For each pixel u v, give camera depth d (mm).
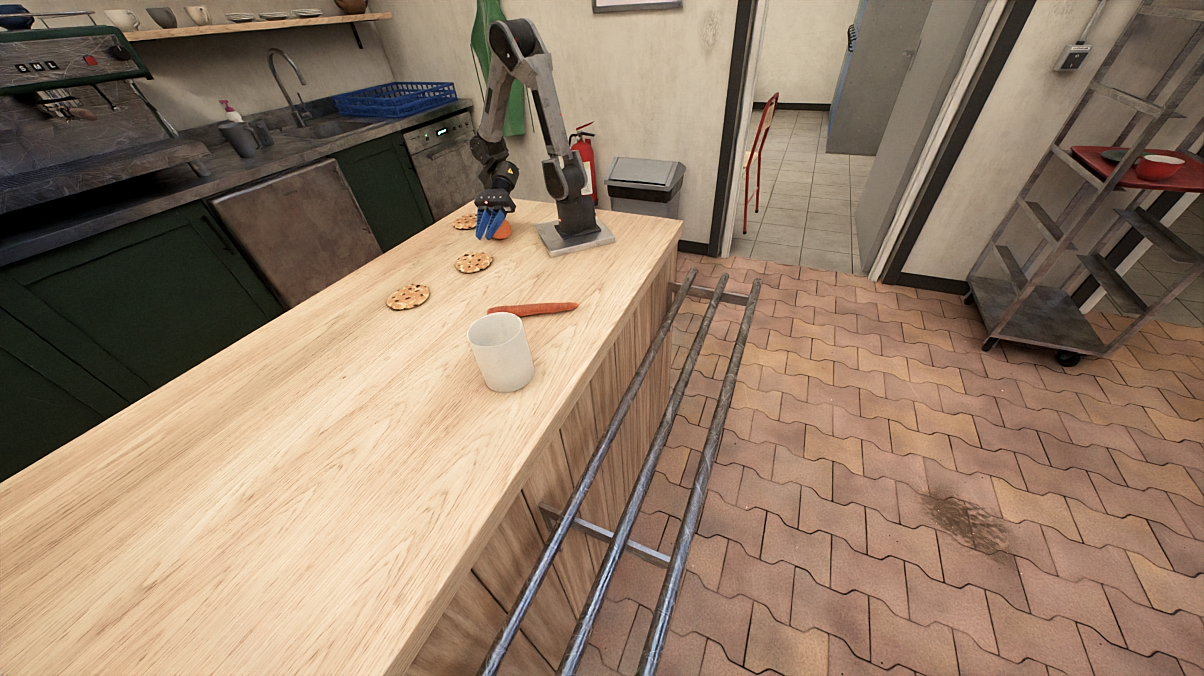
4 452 1244
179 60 1808
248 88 2050
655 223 1035
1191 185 1288
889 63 3439
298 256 1822
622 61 2106
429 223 2529
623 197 2190
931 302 2127
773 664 1033
